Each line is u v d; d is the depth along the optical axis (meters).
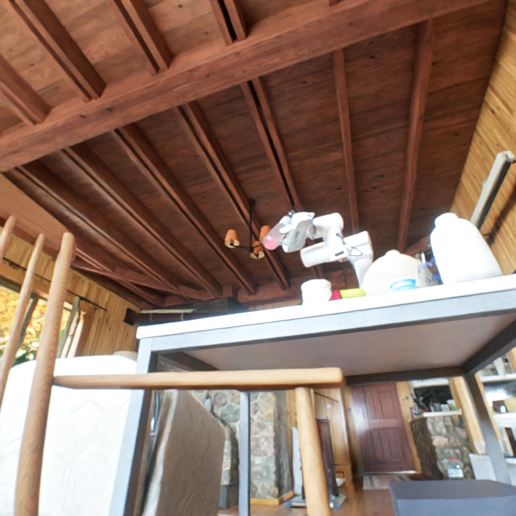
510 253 2.234
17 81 1.945
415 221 3.410
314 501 0.317
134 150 2.364
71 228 3.409
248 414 1.448
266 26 1.690
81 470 0.919
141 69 1.978
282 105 2.216
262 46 1.633
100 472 0.906
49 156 2.556
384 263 1.107
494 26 1.775
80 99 2.077
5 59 1.879
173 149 2.530
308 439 0.358
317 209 3.214
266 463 3.346
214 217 3.298
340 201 3.113
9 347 0.482
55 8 1.668
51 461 0.948
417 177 2.840
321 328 0.719
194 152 2.562
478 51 1.903
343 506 2.936
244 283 4.250
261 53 1.663
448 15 1.735
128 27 1.622
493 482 0.793
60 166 2.651
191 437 1.193
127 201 2.843
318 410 5.912
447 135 2.448
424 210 3.249
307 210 3.225
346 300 0.725
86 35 1.797
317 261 1.246
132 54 1.898
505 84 1.898
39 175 2.561
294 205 2.971
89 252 3.597
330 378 0.383
